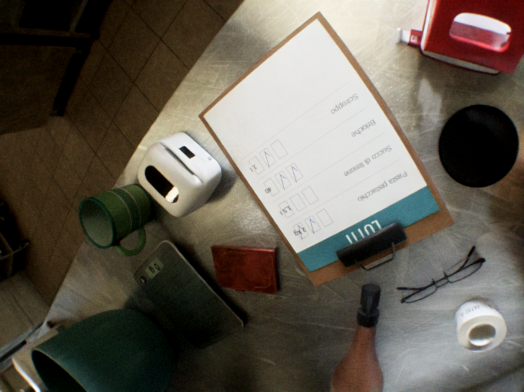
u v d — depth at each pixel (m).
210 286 0.532
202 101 0.437
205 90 0.429
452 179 0.342
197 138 0.460
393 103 0.342
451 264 0.374
